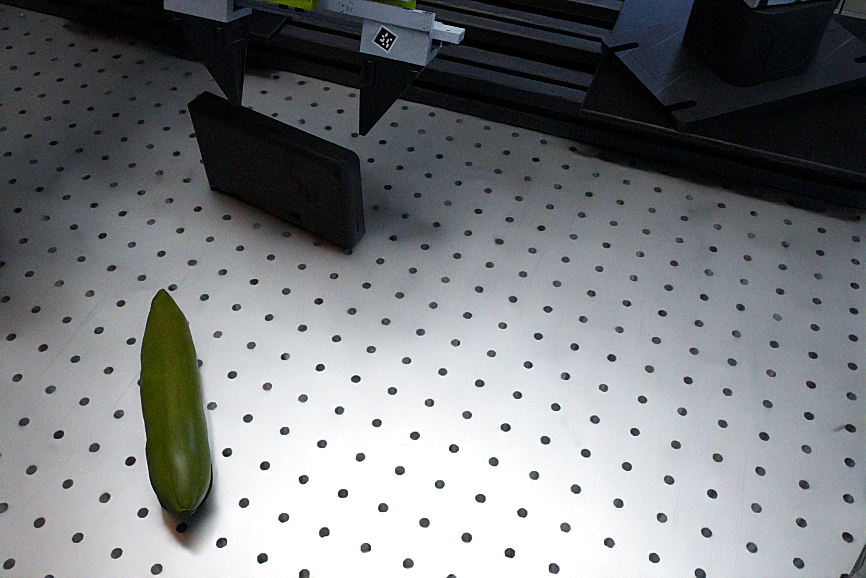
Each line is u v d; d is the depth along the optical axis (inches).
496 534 17.59
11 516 17.63
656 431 19.38
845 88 25.53
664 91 24.73
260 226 23.80
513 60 26.75
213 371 20.25
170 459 16.85
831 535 17.74
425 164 25.62
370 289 22.14
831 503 18.24
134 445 18.83
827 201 24.88
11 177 24.80
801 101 25.13
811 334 21.43
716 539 17.63
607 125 25.98
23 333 20.90
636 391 20.12
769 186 25.28
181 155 25.65
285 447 18.88
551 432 19.30
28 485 18.12
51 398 19.63
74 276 22.22
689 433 19.36
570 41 27.57
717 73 25.29
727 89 24.87
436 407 19.69
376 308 21.70
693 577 17.06
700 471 18.70
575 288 22.32
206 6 19.46
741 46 24.04
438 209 24.27
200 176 25.02
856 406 19.97
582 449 19.03
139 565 16.98
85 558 17.05
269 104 27.49
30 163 25.34
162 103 27.40
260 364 20.42
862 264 23.15
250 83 28.25
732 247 23.49
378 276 22.45
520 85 25.84
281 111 27.25
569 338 21.17
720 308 21.96
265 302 21.75
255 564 17.04
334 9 18.87
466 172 25.41
